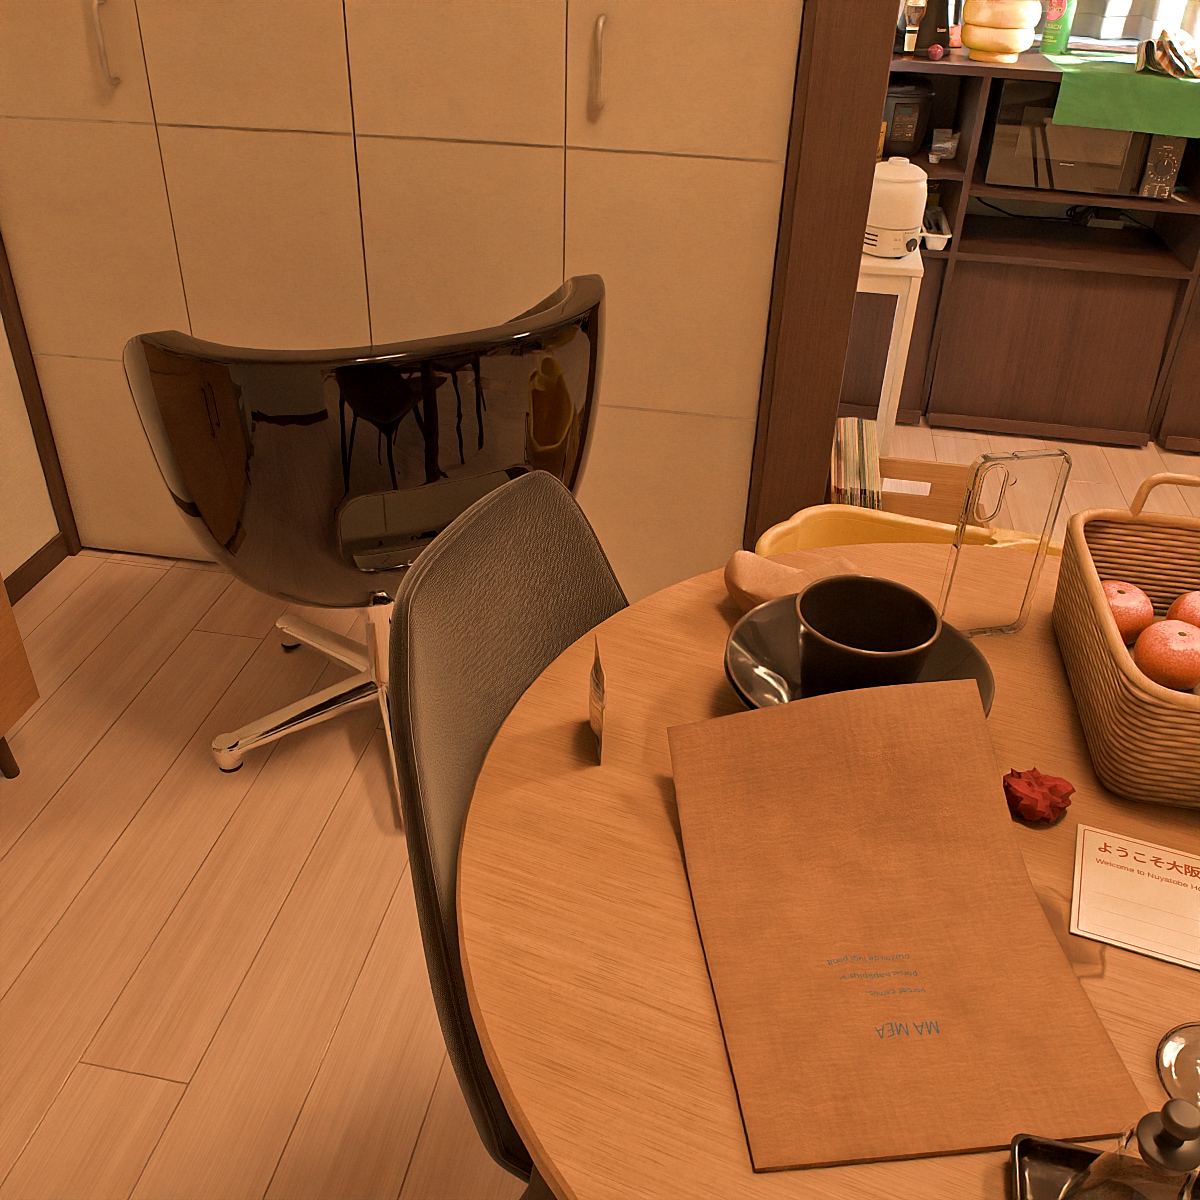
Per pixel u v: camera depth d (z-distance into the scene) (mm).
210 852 1675
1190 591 931
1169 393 2921
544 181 1790
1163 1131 458
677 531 2100
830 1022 610
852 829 704
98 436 2213
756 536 2043
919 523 1700
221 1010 1446
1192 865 716
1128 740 739
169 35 1764
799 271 1768
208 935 1546
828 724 723
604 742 806
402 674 692
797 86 1627
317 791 1791
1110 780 766
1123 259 2812
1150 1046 605
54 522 2316
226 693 1993
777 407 1899
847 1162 546
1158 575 929
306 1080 1366
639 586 2183
